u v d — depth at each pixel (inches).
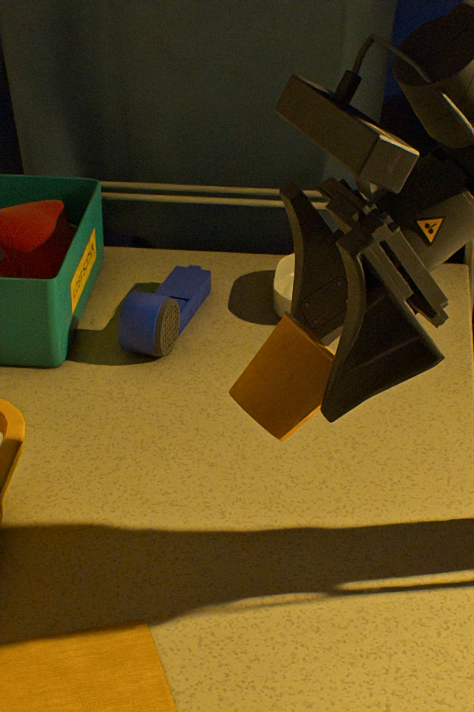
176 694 43.02
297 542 49.08
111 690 42.94
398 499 51.13
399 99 146.60
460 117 33.24
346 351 34.87
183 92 69.14
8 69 68.20
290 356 35.54
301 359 35.46
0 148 80.35
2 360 58.33
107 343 60.10
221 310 62.46
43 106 69.00
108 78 70.64
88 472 52.44
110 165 73.07
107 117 71.74
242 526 49.81
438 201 34.84
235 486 51.75
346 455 53.38
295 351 35.51
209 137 70.39
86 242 61.60
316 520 50.10
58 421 55.21
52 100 69.06
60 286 56.97
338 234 37.57
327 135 33.50
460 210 34.91
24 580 47.37
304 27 67.87
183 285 62.15
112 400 56.46
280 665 44.06
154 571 47.78
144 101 70.17
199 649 44.65
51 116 69.39
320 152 70.69
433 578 47.52
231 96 69.54
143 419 55.35
